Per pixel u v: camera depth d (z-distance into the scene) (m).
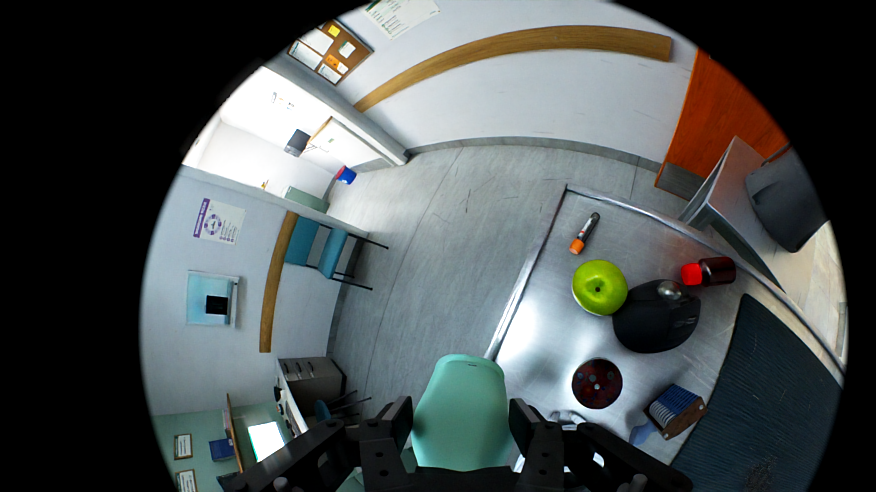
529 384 0.294
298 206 1.031
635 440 0.190
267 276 1.039
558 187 0.274
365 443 0.051
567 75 0.457
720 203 0.208
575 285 0.225
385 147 1.386
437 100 0.843
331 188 2.576
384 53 0.352
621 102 0.489
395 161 1.656
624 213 0.242
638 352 0.234
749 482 0.111
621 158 0.896
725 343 0.179
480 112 0.929
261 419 1.072
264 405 1.223
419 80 0.627
